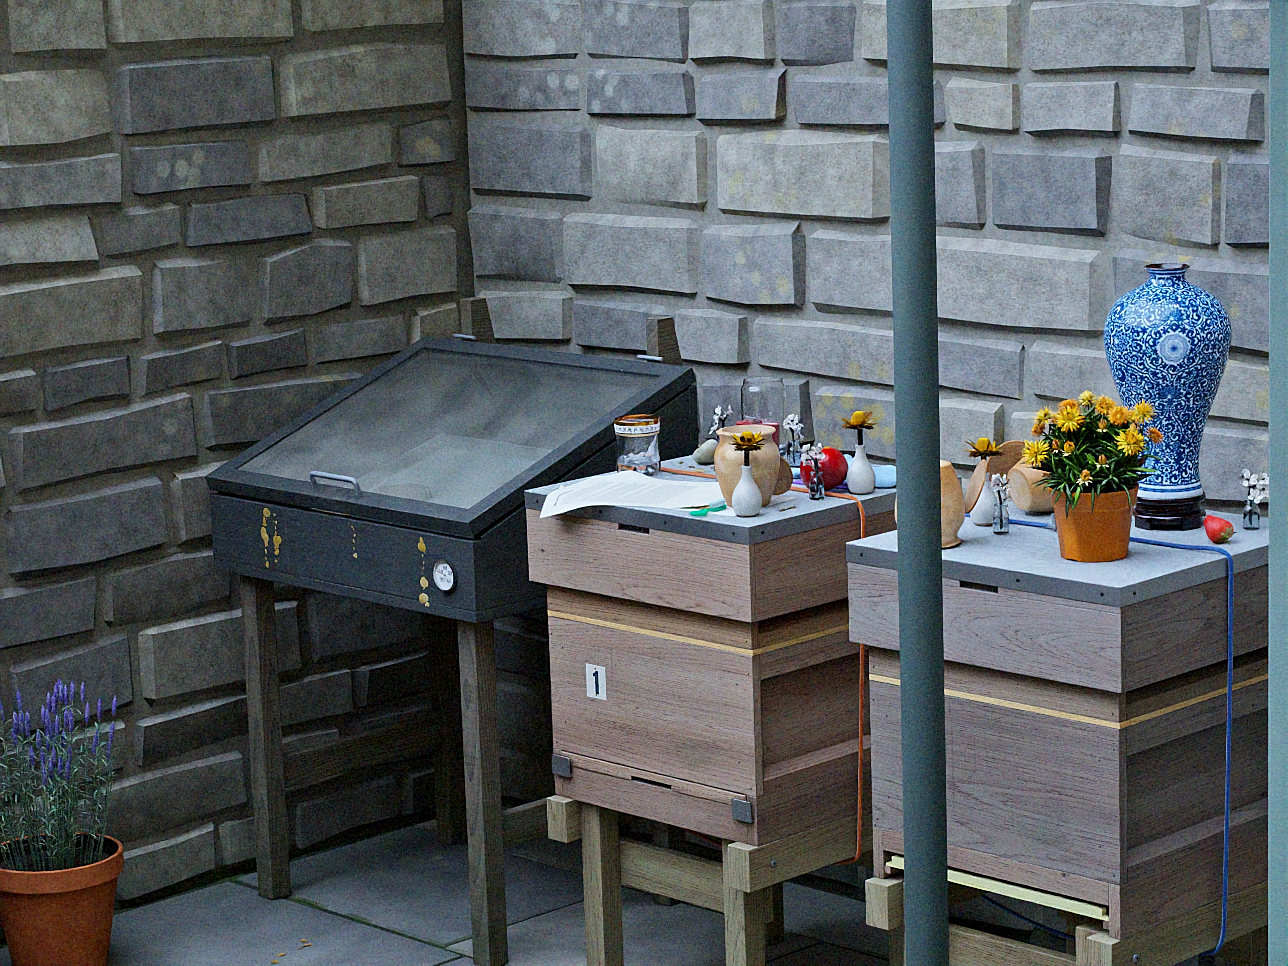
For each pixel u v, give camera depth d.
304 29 6.086
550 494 5.236
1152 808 4.620
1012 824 4.667
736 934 5.134
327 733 6.290
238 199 6.006
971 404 5.544
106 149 5.804
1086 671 4.500
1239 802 4.771
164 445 5.947
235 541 5.873
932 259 2.973
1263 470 5.122
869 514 5.120
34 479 5.755
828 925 5.761
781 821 5.084
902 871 4.897
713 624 5.043
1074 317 5.342
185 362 5.959
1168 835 4.653
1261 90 5.036
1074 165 5.297
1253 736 4.778
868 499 5.114
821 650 5.106
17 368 5.722
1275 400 1.048
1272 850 1.077
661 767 5.179
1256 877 4.780
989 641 4.618
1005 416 5.505
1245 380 5.123
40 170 5.698
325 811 6.319
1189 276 5.161
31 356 5.735
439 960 5.650
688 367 5.725
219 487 5.877
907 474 3.006
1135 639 4.472
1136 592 4.460
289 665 6.206
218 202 5.975
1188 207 5.156
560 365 5.915
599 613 5.227
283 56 6.059
